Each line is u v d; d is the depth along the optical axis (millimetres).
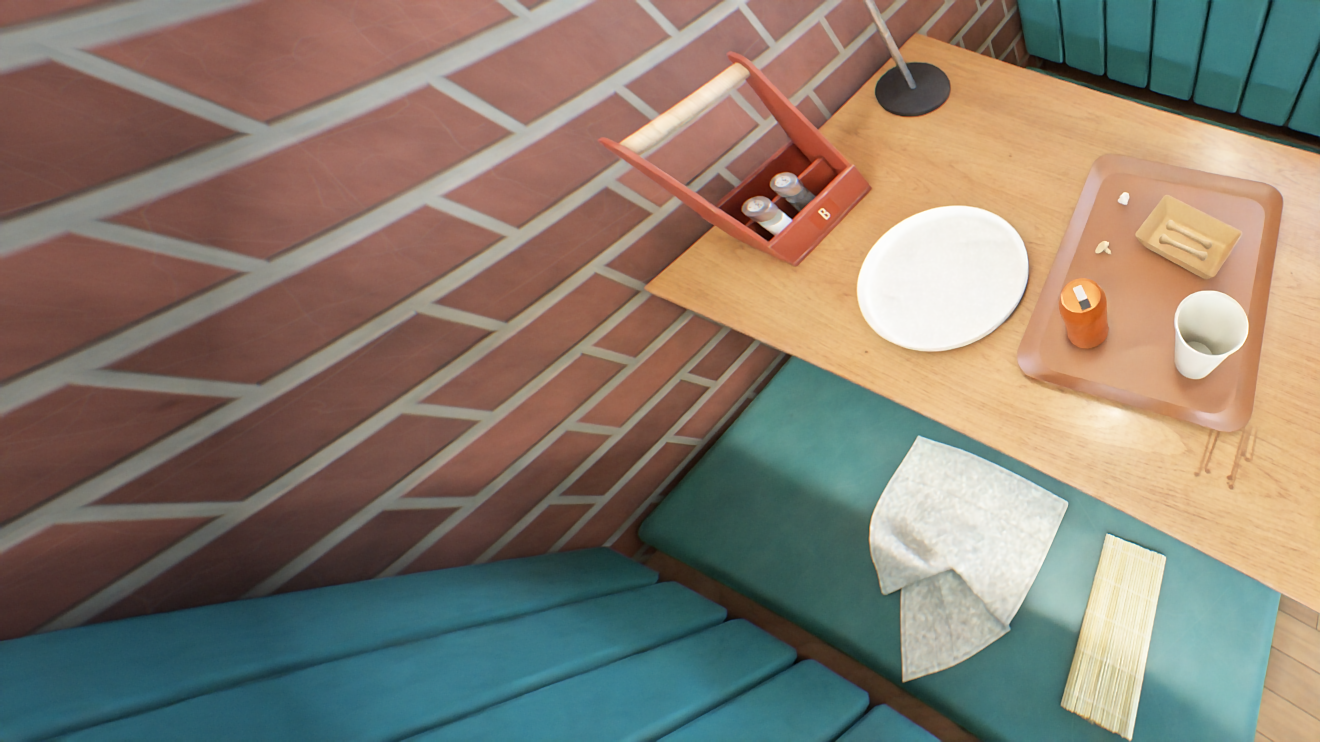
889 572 727
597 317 660
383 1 469
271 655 483
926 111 842
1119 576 741
